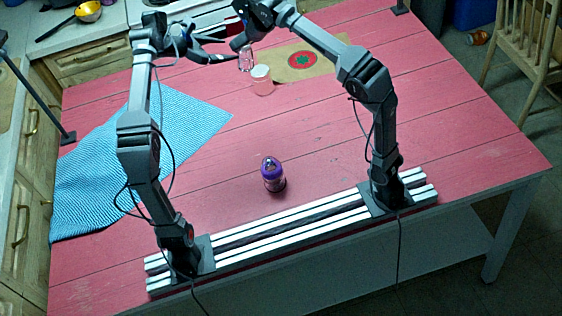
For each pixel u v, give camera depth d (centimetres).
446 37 295.8
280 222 129.3
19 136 173.3
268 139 156.2
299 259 131.8
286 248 126.4
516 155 134.5
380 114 101.5
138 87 102.1
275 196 140.3
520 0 306.6
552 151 226.8
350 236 127.9
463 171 134.2
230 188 145.4
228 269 125.6
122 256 136.2
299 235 126.3
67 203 152.4
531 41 199.8
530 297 184.7
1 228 137.7
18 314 136.0
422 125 148.1
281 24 103.2
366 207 127.4
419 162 139.0
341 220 127.0
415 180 130.5
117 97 185.8
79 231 142.8
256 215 137.1
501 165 133.2
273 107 165.9
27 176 169.0
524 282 188.8
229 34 208.3
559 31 194.5
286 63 180.5
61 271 136.6
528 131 237.0
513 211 148.7
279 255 127.2
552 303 181.7
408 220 132.1
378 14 190.6
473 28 296.1
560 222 202.6
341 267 182.0
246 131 160.5
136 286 128.9
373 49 176.8
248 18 110.7
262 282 183.9
